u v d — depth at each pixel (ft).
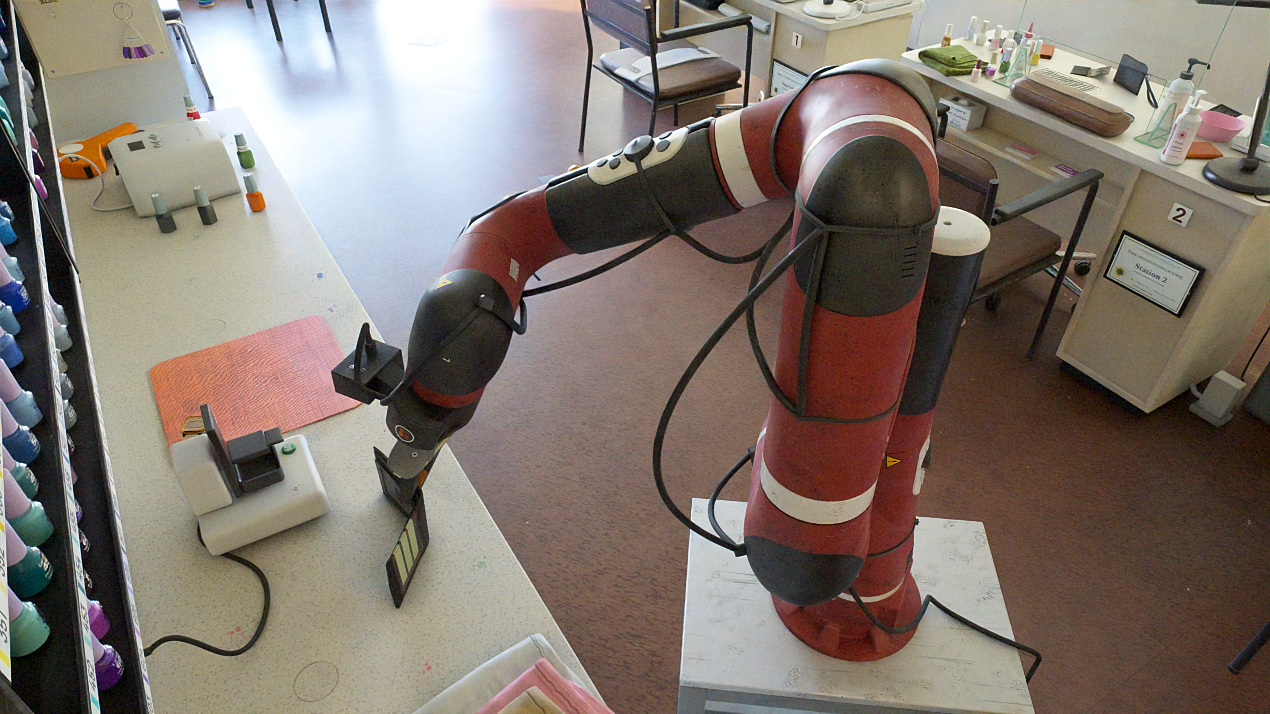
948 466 7.796
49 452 2.446
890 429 2.679
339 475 3.783
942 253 2.558
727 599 3.885
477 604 3.263
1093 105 7.559
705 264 10.424
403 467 2.957
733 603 3.868
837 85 2.251
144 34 6.546
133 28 6.413
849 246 1.947
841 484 2.356
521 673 3.000
